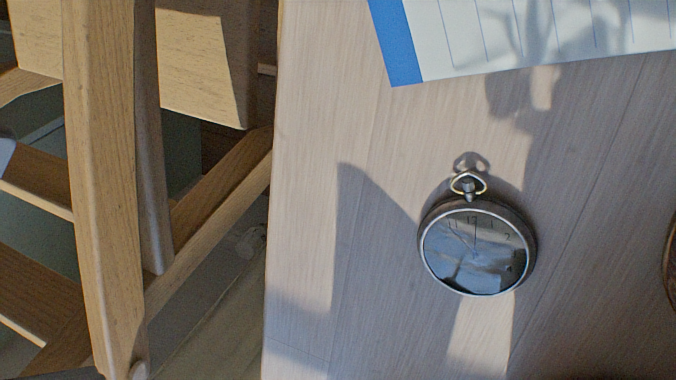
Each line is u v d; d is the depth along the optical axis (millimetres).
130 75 225
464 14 170
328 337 289
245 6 405
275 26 1046
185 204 389
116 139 229
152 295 338
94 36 196
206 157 1295
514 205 207
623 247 197
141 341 296
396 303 257
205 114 473
